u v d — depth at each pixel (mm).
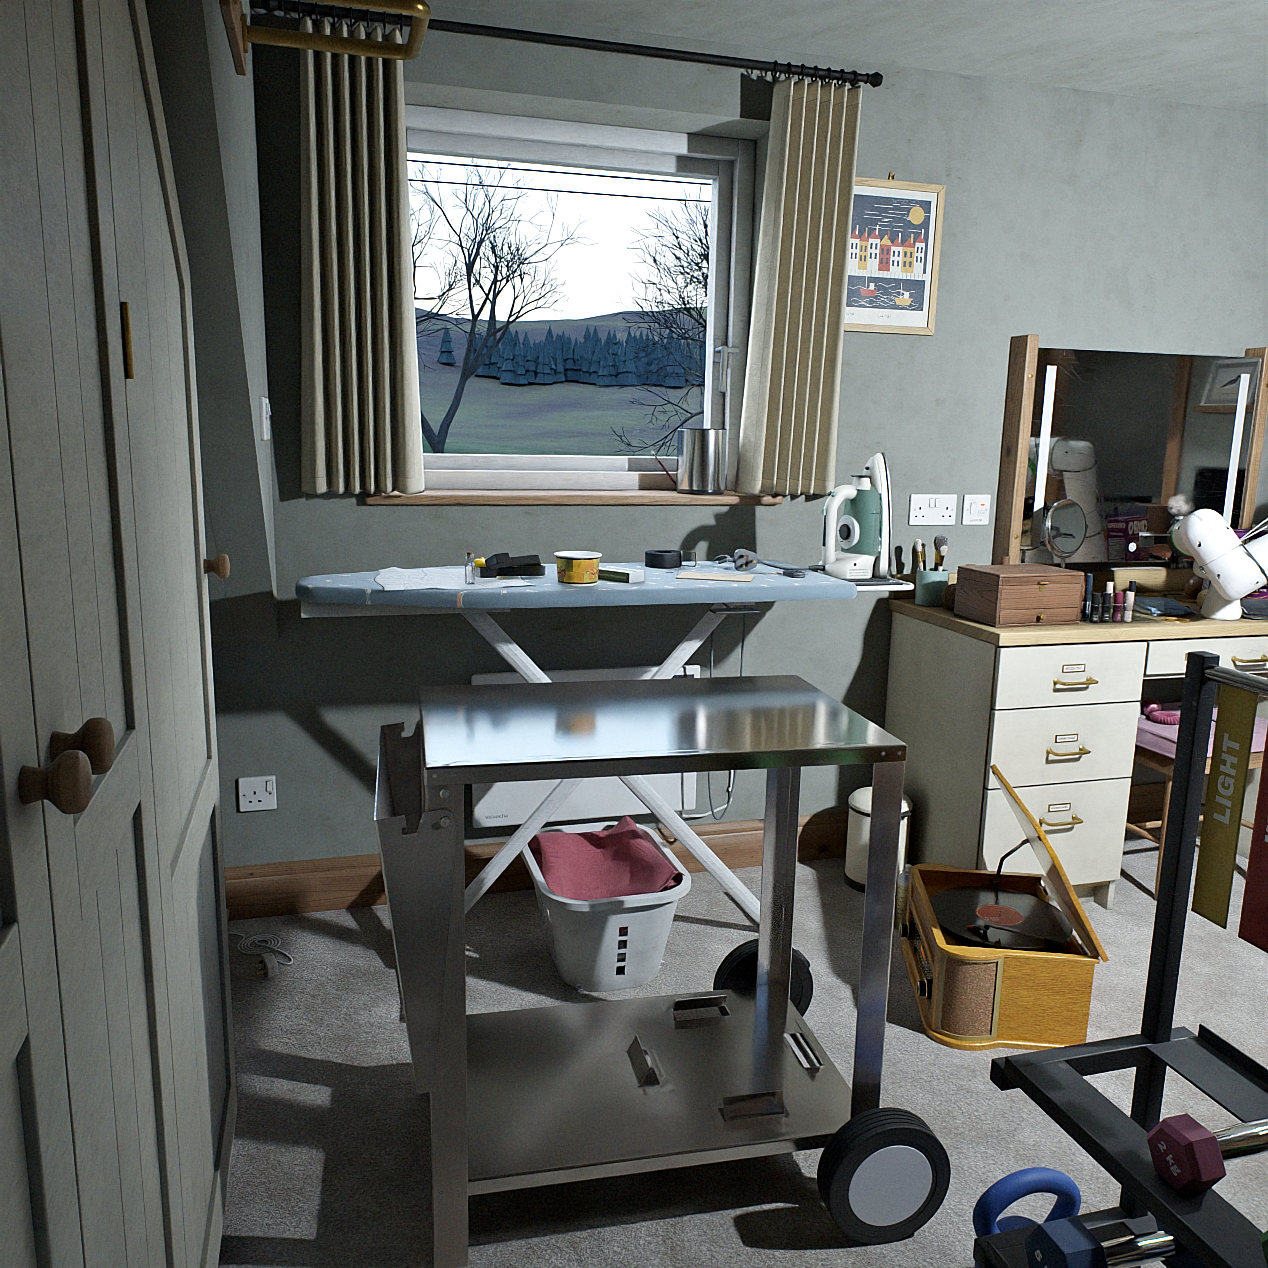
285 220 2338
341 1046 2071
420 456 2480
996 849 2579
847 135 2550
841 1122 1656
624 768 1438
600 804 2730
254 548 2167
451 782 1389
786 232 2570
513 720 1607
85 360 852
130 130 1101
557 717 1629
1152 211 2951
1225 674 1186
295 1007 2205
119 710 939
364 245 2292
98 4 922
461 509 2568
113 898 887
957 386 2883
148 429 1149
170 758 1223
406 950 1417
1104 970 2429
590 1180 1716
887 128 2689
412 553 2555
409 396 2400
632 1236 1599
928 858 2799
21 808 610
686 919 2639
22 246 653
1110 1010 2259
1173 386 3001
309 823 2609
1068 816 2622
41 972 639
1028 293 2891
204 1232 1368
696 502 2709
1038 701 2531
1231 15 2308
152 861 1036
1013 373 2895
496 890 2763
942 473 2921
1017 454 2891
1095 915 2709
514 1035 1874
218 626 2407
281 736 2549
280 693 2529
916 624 2817
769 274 2572
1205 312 3064
